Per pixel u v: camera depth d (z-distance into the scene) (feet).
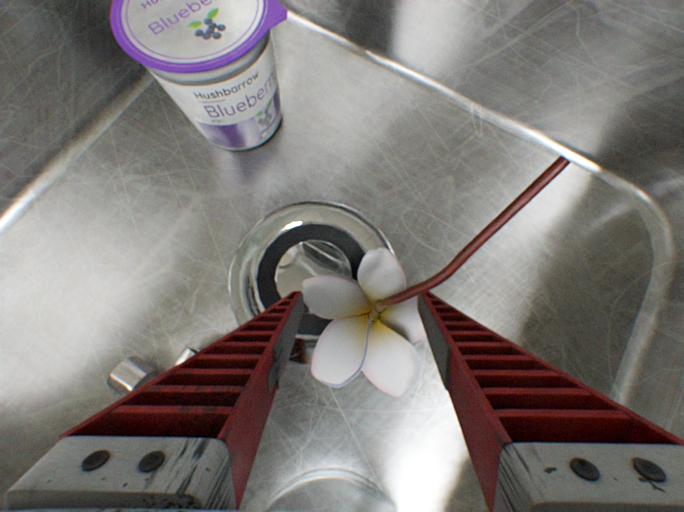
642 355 0.558
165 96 0.698
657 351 0.542
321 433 0.528
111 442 0.230
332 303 0.529
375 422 0.534
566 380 0.291
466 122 0.695
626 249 0.624
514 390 0.276
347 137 0.679
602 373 0.561
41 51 0.542
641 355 0.559
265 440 0.523
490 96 0.672
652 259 0.620
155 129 0.675
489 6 0.547
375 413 0.537
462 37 0.609
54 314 0.570
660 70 0.496
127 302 0.578
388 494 0.506
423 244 0.619
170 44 0.451
